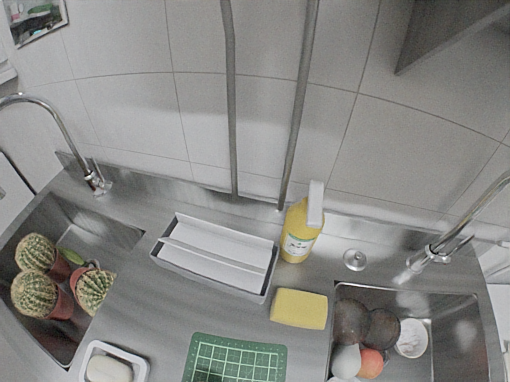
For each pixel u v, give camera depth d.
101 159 0.539
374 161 0.337
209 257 0.362
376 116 0.282
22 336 0.230
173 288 0.380
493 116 0.206
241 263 0.380
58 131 0.504
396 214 0.407
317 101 0.294
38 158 0.688
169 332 0.316
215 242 0.420
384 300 0.425
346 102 0.282
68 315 0.403
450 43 0.116
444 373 0.314
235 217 0.520
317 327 0.317
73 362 0.234
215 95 0.327
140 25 0.258
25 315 0.299
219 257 0.381
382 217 0.424
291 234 0.364
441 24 0.119
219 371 0.274
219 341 0.312
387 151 0.316
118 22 0.255
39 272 0.377
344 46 0.229
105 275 0.409
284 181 0.375
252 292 0.361
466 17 0.086
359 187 0.385
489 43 0.147
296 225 0.347
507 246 0.339
